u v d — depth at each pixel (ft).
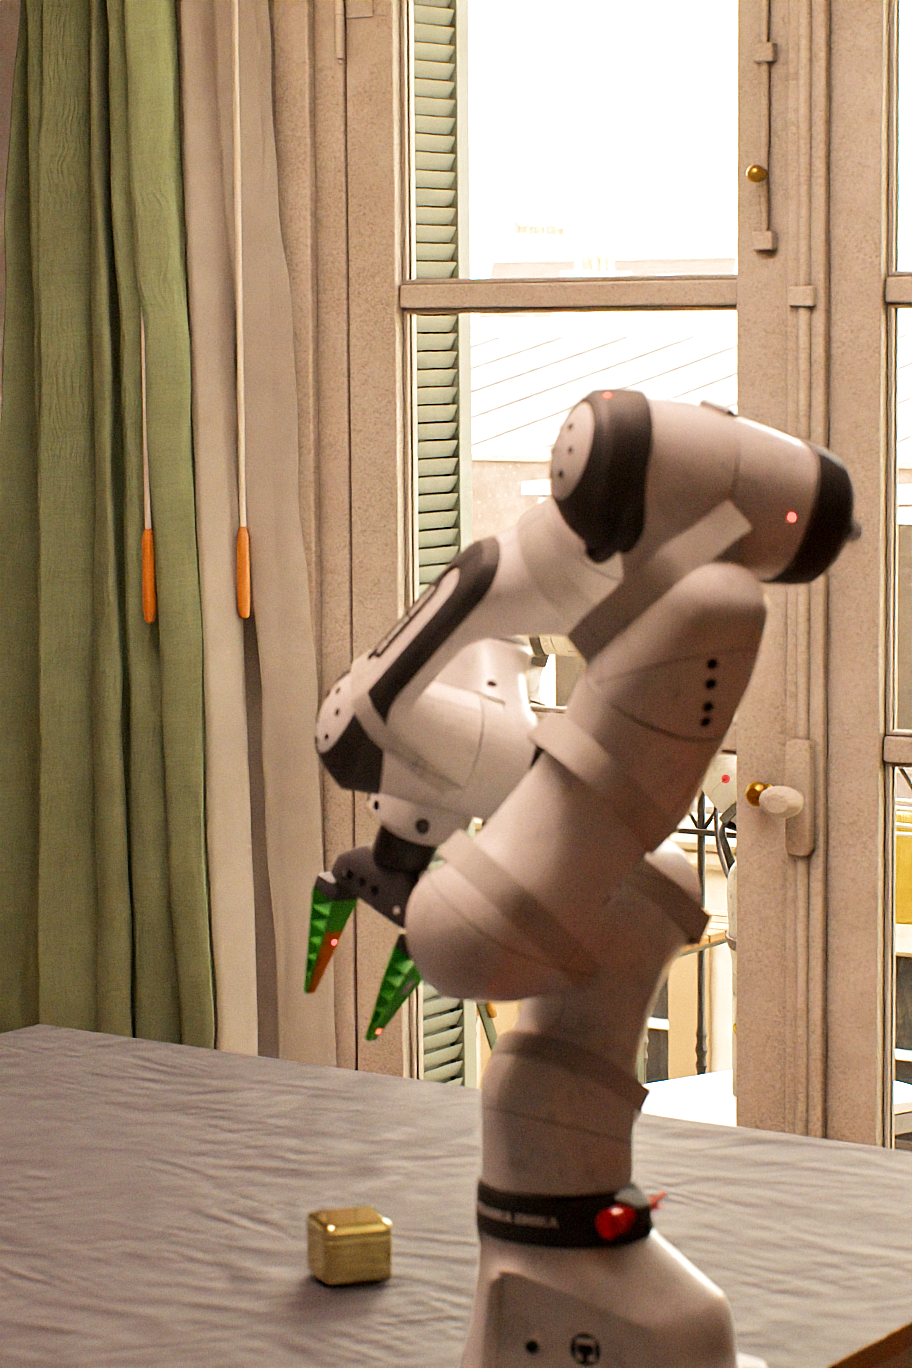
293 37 14.200
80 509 14.261
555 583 8.070
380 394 14.197
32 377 14.457
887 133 12.795
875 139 12.778
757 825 13.349
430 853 9.036
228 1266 8.923
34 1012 14.586
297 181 14.258
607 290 13.544
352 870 9.120
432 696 8.553
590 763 7.545
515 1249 7.858
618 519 7.482
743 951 13.440
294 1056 14.709
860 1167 9.915
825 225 12.887
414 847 8.999
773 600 13.213
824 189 12.868
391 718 8.440
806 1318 8.414
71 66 13.983
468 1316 8.455
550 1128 7.806
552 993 7.856
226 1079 11.145
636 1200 7.870
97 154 13.832
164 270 13.800
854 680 13.045
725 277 13.261
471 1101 10.800
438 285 14.014
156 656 14.140
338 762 8.512
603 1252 7.808
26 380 14.446
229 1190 9.709
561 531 8.030
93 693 14.184
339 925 9.260
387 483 14.220
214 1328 8.371
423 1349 8.185
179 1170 9.945
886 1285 8.697
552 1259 7.812
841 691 13.081
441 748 8.510
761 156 13.017
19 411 14.446
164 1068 11.318
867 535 12.954
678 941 8.016
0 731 14.604
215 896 14.251
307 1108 10.721
